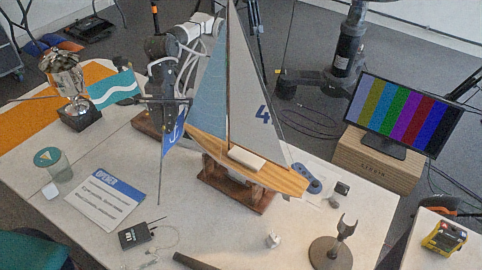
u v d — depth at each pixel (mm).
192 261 888
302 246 963
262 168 964
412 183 1928
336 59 2380
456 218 1927
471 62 3193
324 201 1076
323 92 2554
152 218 1005
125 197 1047
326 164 1187
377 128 1962
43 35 3088
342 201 1079
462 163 2240
